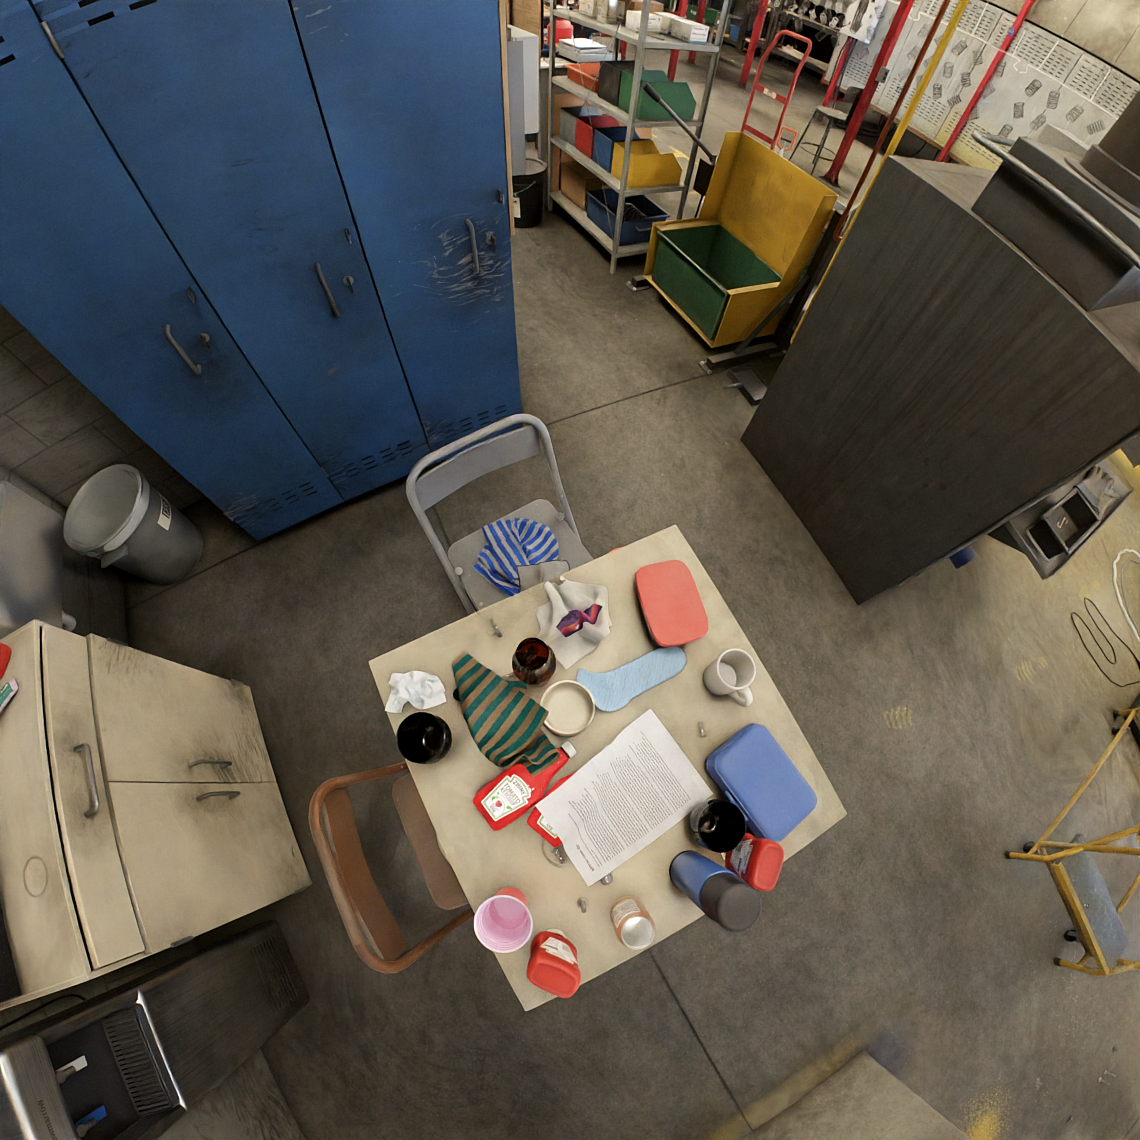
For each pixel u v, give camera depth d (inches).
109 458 54.15
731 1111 44.96
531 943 27.22
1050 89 90.66
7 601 28.98
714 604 39.10
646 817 32.63
